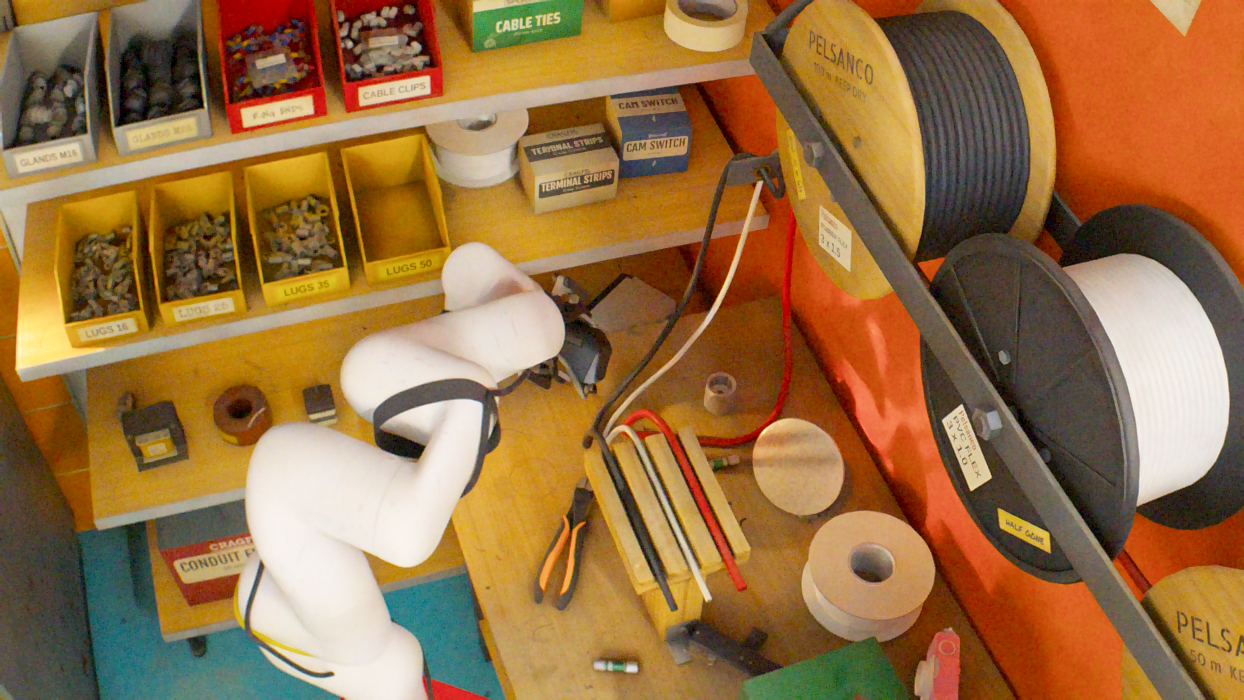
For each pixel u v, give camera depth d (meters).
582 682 1.293
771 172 1.409
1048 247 1.221
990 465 1.026
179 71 1.211
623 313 1.992
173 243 1.381
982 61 1.130
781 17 1.241
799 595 1.464
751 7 1.630
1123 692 0.913
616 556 1.431
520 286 1.265
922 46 1.111
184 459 1.563
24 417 1.643
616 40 1.502
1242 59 0.940
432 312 1.925
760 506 1.547
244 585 0.919
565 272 2.075
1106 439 0.874
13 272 1.463
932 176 1.088
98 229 1.349
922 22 1.152
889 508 1.599
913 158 1.044
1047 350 0.919
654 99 1.764
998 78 1.130
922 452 1.546
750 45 1.564
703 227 1.723
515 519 1.426
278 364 1.749
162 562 1.783
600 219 1.681
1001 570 1.427
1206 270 0.962
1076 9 1.109
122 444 1.538
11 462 1.490
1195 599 0.815
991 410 0.959
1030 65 1.118
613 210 1.701
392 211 1.575
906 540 1.489
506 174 1.687
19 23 1.225
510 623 1.320
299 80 1.288
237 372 1.710
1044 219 1.157
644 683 1.316
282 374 1.738
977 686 1.431
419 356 0.930
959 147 1.097
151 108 1.185
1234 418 0.963
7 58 1.056
